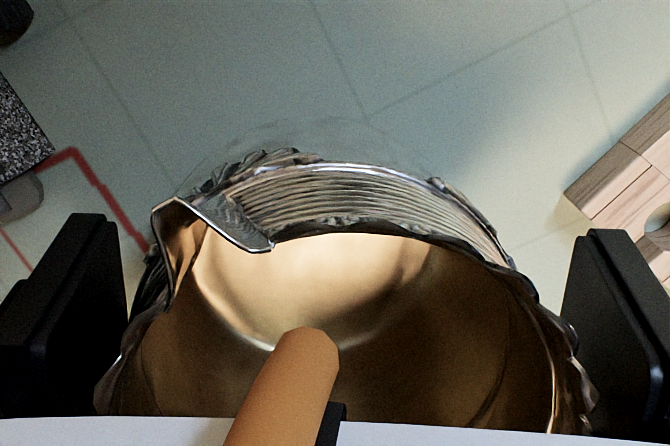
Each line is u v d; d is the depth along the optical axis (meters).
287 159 0.144
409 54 0.184
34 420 0.077
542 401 0.142
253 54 0.182
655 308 0.116
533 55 0.186
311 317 0.209
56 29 0.177
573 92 0.191
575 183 0.198
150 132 0.187
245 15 0.178
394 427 0.076
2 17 0.167
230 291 0.204
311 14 0.179
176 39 0.179
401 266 0.205
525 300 0.128
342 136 0.160
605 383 0.123
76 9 0.176
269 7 0.178
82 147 0.188
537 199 0.201
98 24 0.177
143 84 0.183
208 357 0.198
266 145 0.159
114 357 0.143
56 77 0.181
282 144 0.157
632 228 0.192
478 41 0.184
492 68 0.187
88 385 0.129
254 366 0.207
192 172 0.177
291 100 0.186
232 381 0.198
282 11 0.178
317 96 0.187
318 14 0.179
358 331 0.212
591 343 0.130
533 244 0.206
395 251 0.203
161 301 0.119
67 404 0.119
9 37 0.177
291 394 0.066
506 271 0.117
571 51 0.187
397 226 0.113
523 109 0.191
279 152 0.148
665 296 0.118
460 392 0.178
